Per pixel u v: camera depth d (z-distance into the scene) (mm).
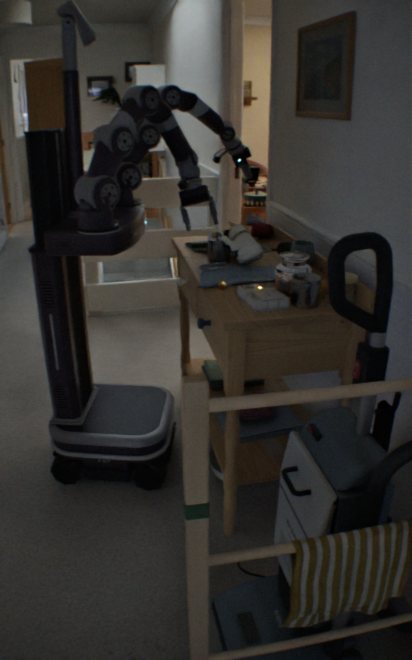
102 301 3375
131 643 1302
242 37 2737
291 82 1875
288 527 1176
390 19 1184
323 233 1704
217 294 1513
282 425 1823
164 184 3153
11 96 5694
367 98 1357
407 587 1333
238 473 1630
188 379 611
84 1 4269
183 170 1653
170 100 1718
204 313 1681
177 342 3077
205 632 811
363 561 796
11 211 6144
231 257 1869
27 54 5525
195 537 709
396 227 1301
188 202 1677
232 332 1365
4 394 2507
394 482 1408
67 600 1426
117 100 5822
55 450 1845
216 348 1543
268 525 1731
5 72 5551
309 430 1126
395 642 1288
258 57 5392
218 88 2970
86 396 1944
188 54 3771
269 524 1736
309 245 1671
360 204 1477
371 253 1445
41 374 2703
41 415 2344
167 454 1942
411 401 1302
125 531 1699
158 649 1288
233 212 3152
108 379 2664
